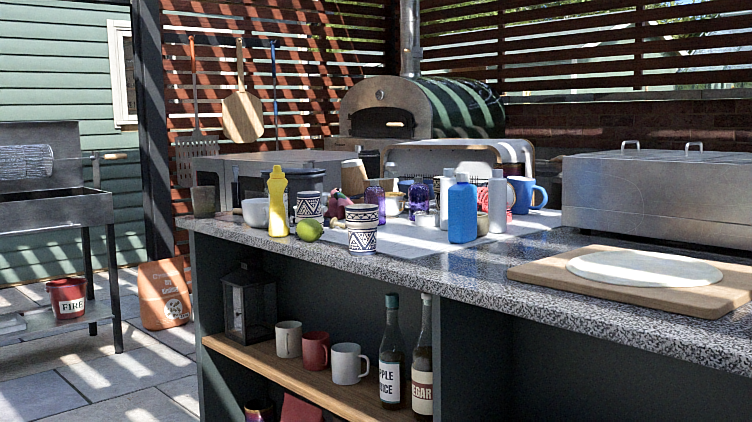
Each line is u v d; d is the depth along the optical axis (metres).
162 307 3.975
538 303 1.175
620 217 1.687
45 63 5.105
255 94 4.745
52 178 3.727
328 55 5.121
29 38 5.026
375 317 1.951
